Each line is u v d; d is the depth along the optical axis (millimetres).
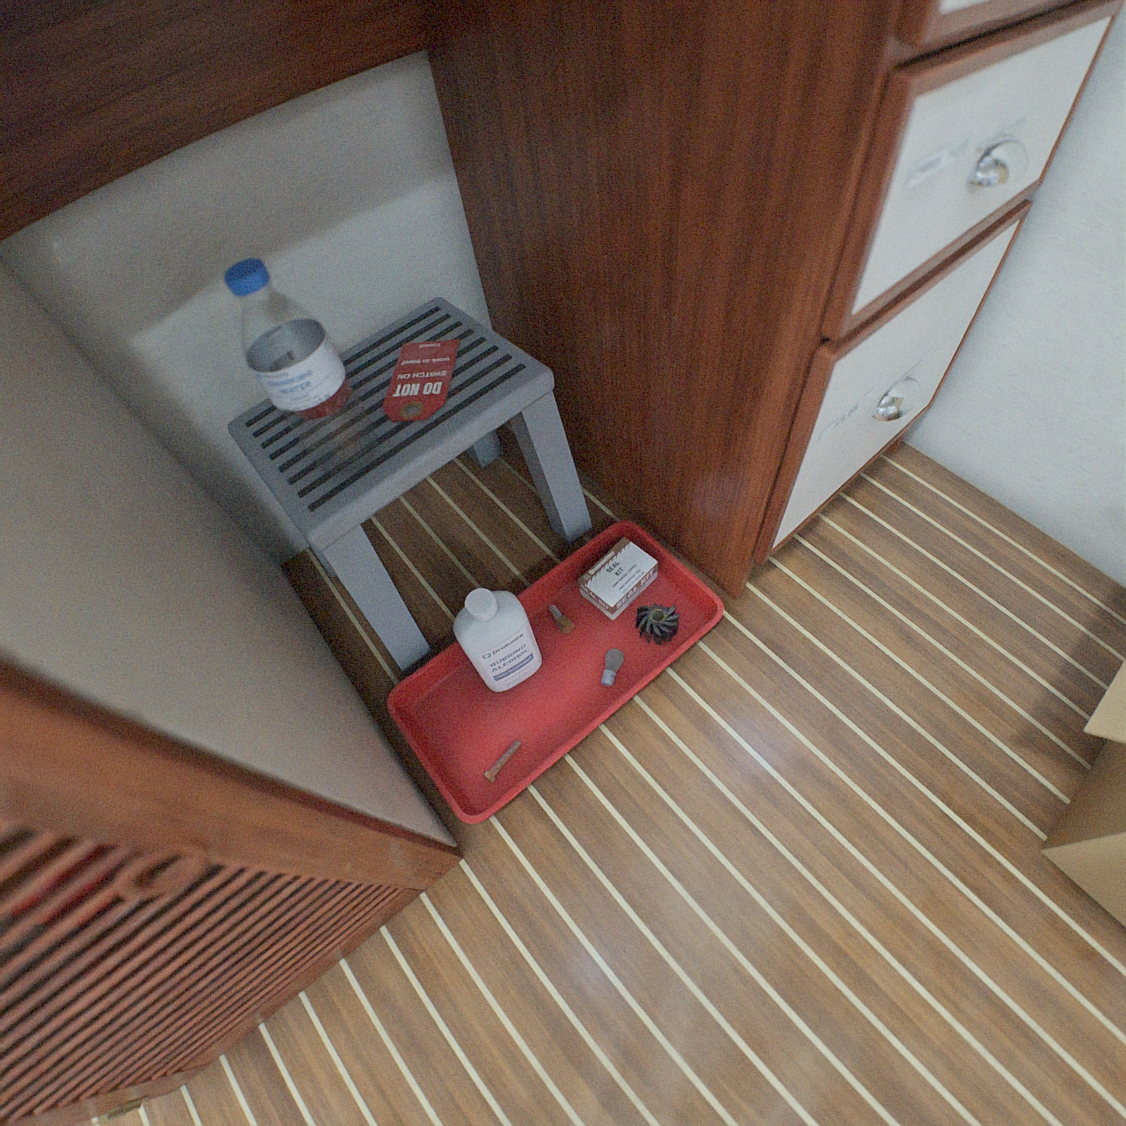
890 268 401
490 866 623
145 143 441
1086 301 574
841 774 639
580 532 844
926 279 471
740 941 559
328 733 475
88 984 304
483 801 660
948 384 778
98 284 499
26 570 203
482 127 570
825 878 582
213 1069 524
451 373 620
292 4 444
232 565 567
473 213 695
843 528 818
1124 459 635
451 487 930
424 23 523
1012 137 388
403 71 558
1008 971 510
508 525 877
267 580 695
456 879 618
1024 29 318
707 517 700
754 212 390
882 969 529
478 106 552
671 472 704
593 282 592
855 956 539
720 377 528
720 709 695
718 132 370
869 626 733
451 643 778
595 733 694
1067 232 549
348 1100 506
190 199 509
